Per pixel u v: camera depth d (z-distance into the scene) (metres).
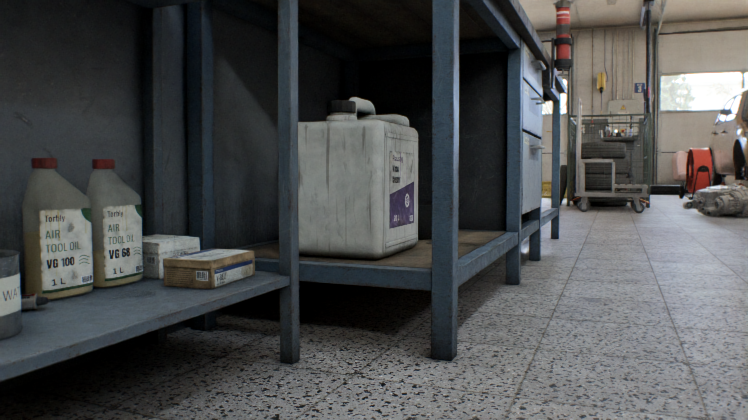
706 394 1.000
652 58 11.708
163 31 1.362
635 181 7.791
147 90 1.281
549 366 1.165
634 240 3.358
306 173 1.399
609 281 2.083
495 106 2.063
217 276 1.046
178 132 1.419
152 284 1.073
